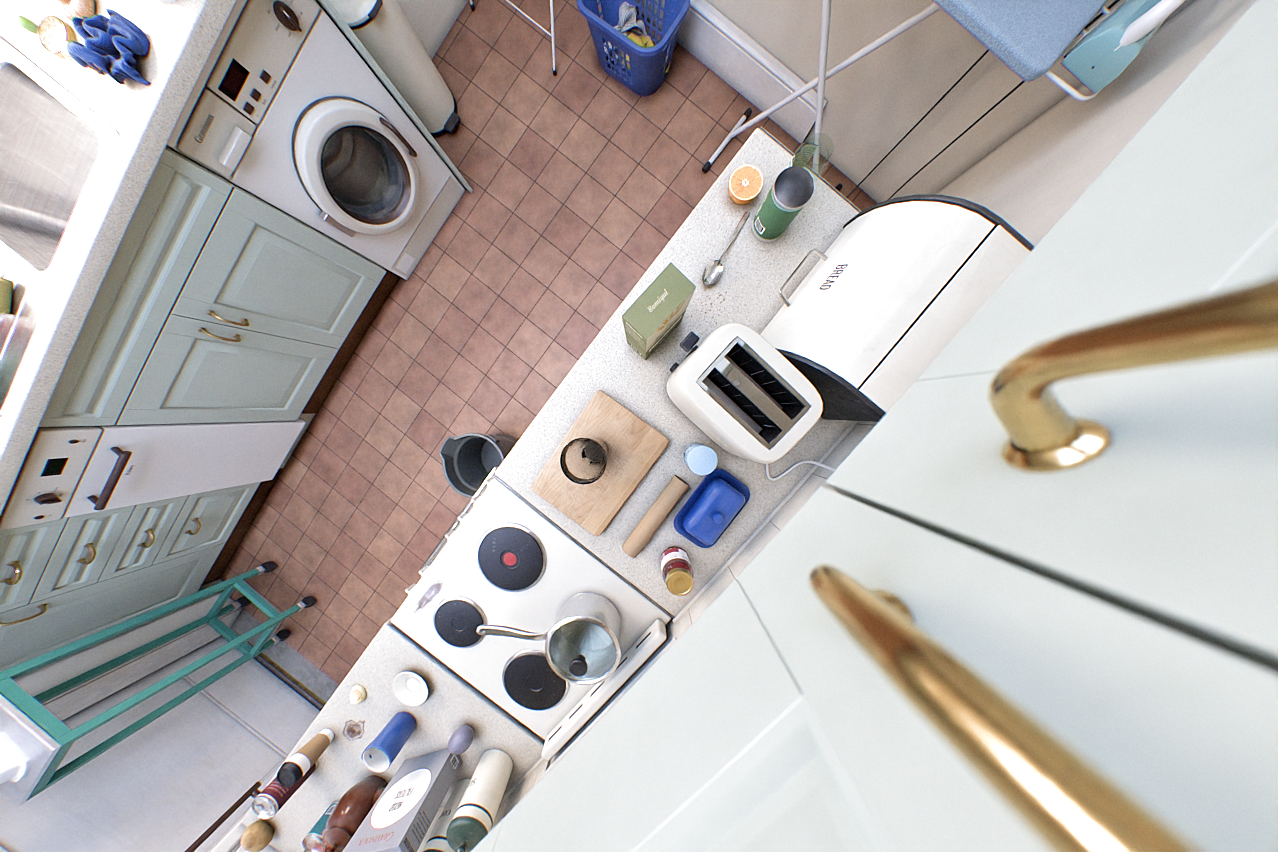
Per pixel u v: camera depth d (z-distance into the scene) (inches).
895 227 19.28
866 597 2.38
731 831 3.67
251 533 71.27
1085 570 2.52
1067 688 2.22
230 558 72.04
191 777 56.93
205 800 56.01
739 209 24.42
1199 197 3.67
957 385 5.00
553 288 60.53
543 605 29.74
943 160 43.92
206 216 33.90
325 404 66.31
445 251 60.98
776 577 5.62
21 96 28.31
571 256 59.62
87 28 24.17
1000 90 35.12
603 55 52.10
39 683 49.02
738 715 4.36
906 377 18.51
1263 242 2.91
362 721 32.46
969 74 35.71
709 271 25.02
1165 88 20.78
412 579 69.82
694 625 6.73
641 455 26.40
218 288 38.68
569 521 28.30
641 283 25.55
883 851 2.46
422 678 30.62
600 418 26.26
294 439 62.77
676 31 47.74
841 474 6.00
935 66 37.00
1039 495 3.13
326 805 34.21
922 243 18.24
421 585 30.35
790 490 26.73
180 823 52.68
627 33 52.74
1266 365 2.40
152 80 26.08
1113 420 3.01
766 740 3.84
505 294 61.23
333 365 62.34
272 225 39.06
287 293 45.47
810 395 18.77
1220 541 2.07
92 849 46.35
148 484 45.81
